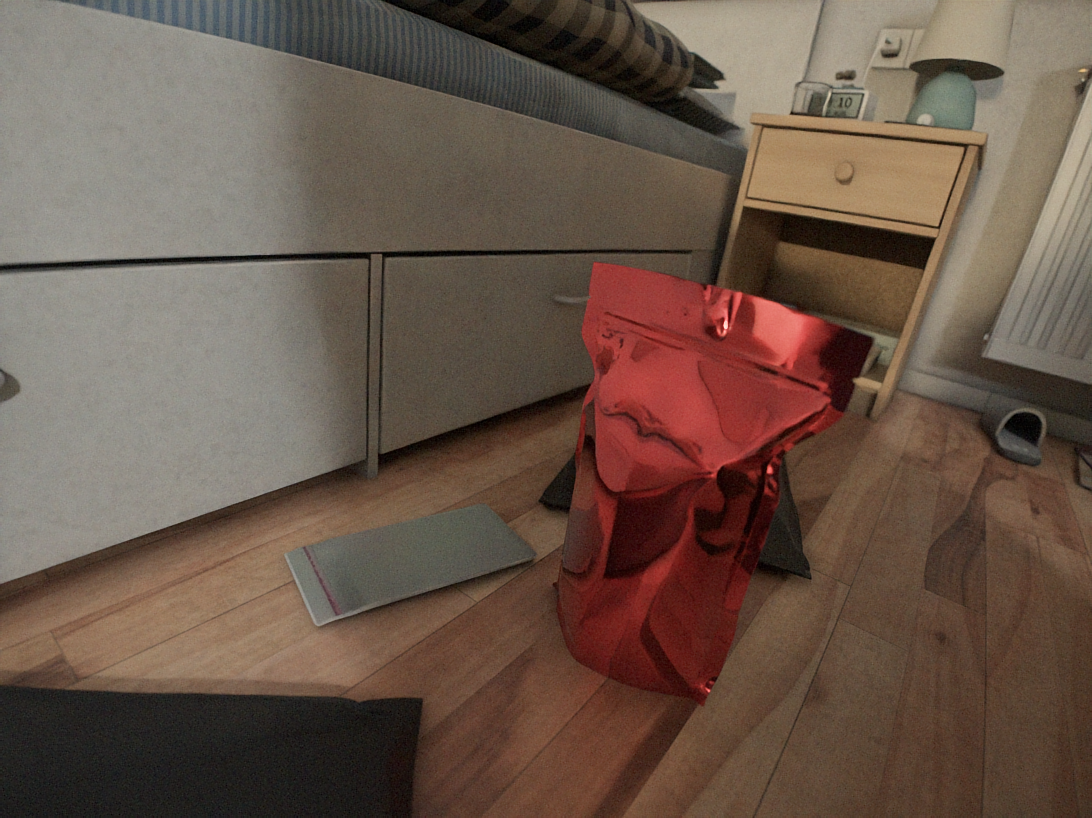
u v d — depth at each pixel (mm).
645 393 373
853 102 1064
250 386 501
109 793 270
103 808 263
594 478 396
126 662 385
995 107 1134
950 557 664
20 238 340
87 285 377
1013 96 1111
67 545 422
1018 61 1090
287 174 461
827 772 378
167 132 383
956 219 1055
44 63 318
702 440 341
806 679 457
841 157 1038
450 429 741
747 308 342
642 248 979
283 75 430
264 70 418
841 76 1168
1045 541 732
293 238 485
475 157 614
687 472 343
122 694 343
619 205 874
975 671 486
